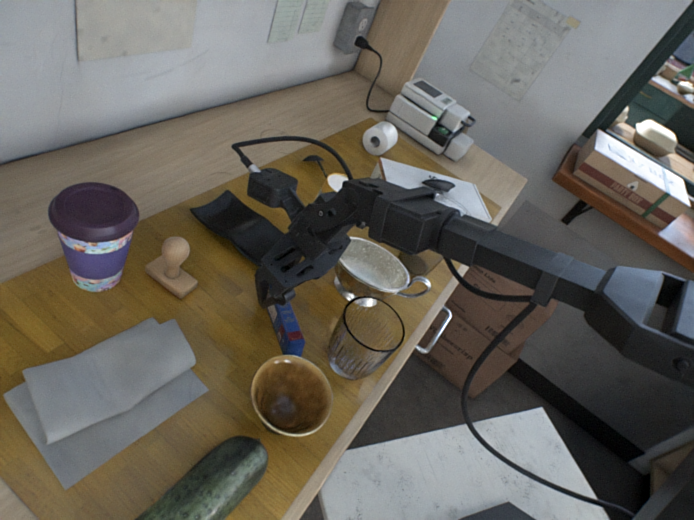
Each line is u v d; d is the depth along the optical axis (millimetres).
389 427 1576
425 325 692
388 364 612
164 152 745
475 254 387
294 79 1088
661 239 1165
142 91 732
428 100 1078
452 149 1107
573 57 1338
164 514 361
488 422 693
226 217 683
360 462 574
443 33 1497
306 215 492
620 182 1194
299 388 505
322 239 503
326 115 1049
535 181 1557
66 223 439
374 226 416
